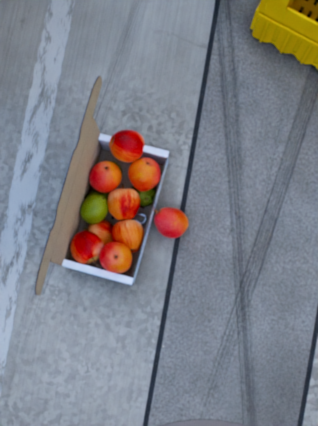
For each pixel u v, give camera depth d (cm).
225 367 191.6
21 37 200.6
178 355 192.0
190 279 193.9
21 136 197.9
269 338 192.3
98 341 192.5
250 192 196.0
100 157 196.9
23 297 193.7
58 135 197.8
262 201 195.7
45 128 197.9
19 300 193.6
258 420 190.2
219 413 190.5
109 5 201.3
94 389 191.3
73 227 184.9
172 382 191.3
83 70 199.5
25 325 193.0
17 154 197.3
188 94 198.7
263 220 195.3
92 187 196.1
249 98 198.5
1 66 199.8
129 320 193.0
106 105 198.5
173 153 197.2
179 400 190.8
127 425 190.3
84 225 195.2
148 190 189.3
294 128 197.6
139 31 200.5
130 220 185.6
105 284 193.9
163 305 193.2
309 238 194.7
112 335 192.6
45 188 196.5
